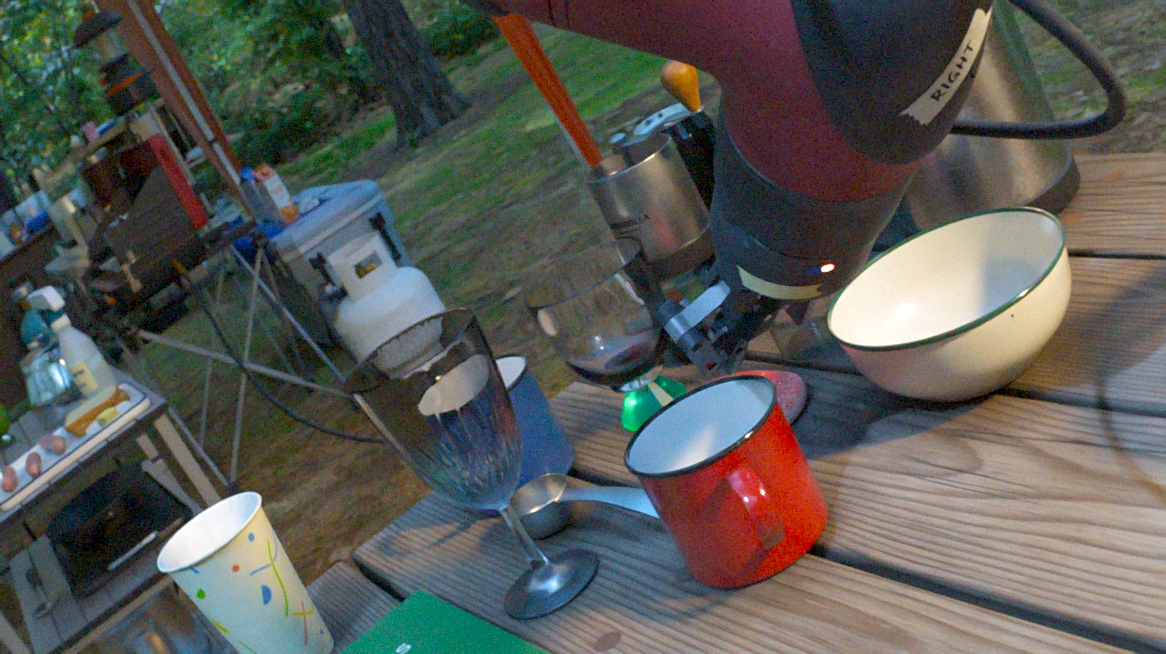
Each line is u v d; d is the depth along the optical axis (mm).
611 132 5596
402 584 868
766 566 655
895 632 569
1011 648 517
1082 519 566
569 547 800
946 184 858
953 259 793
